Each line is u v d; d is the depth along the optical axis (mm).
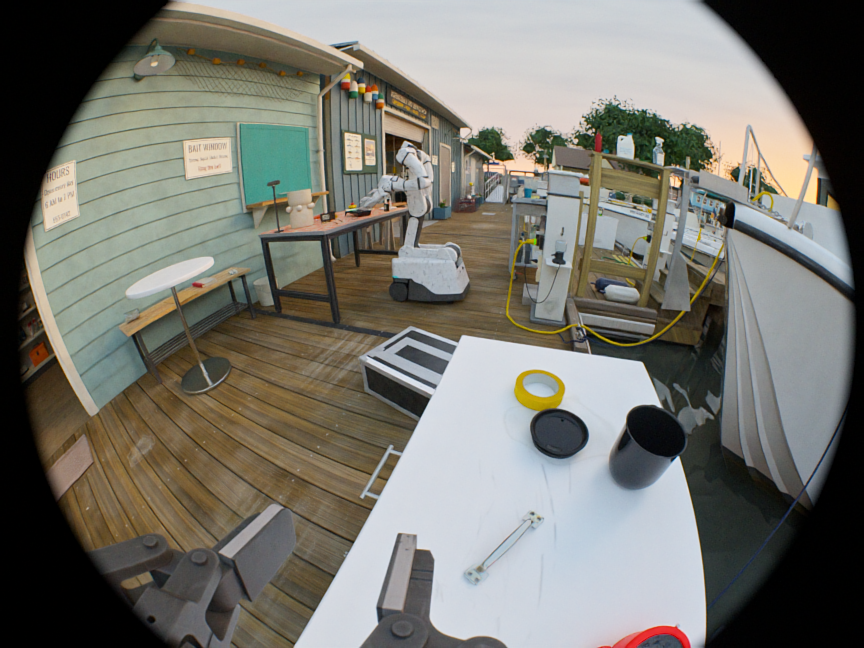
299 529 779
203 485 870
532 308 2306
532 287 2692
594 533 301
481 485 399
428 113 5758
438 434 495
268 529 71
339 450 1125
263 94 1923
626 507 326
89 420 901
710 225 5126
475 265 3476
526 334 1993
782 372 572
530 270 3336
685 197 711
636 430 402
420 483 404
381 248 4355
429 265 2273
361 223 2215
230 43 1212
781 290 521
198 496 790
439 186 7499
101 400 1044
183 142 1386
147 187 1229
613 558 258
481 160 12493
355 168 3754
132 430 978
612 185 1968
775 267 521
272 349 1833
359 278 3091
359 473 1028
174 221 1554
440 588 256
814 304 382
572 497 362
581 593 225
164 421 1105
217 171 1800
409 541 77
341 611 218
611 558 259
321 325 2126
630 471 330
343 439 1181
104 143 730
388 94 4004
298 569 642
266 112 2064
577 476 395
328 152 3252
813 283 368
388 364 1319
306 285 2953
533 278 3073
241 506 809
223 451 1029
